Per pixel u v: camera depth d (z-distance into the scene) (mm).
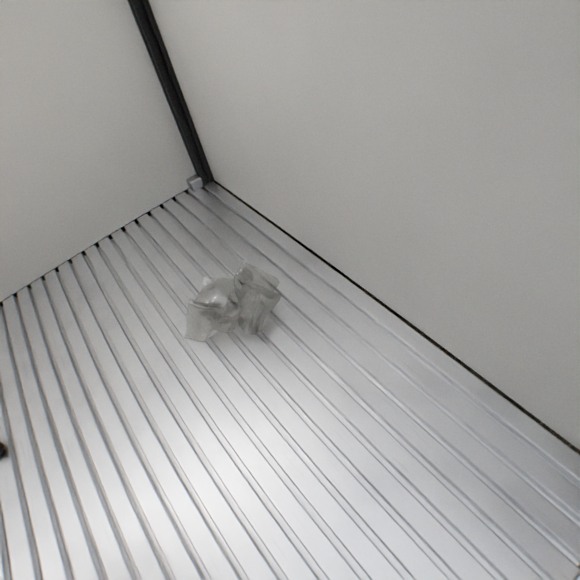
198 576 431
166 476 518
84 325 737
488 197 357
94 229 892
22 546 484
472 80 301
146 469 537
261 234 835
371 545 424
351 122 452
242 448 529
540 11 235
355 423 525
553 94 258
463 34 284
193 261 818
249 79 575
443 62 312
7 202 746
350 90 421
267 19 458
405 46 332
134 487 515
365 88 402
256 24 480
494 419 503
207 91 717
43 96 692
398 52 341
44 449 575
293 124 553
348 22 365
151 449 548
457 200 391
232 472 509
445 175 385
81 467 546
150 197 938
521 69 265
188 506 487
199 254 811
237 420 570
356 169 499
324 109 478
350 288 680
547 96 262
